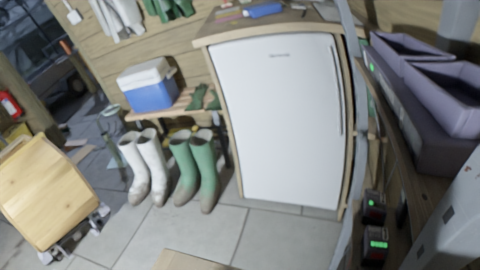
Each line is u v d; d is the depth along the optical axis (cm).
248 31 47.3
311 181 60.8
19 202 137.0
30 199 136.6
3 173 151.1
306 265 58.0
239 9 60.5
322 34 23.7
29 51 665.4
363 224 18.5
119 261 134.0
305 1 28.3
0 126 341.3
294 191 71.6
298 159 62.3
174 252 24.2
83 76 392.0
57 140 306.3
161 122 167.2
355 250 19.3
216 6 80.5
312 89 41.2
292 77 46.3
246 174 90.4
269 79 55.1
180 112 122.3
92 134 282.7
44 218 139.9
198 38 63.8
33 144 152.2
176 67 129.6
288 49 41.0
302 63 39.2
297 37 34.7
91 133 286.5
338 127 35.6
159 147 133.9
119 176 192.0
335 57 23.4
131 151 143.5
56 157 139.4
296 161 63.7
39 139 152.1
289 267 64.6
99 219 162.6
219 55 65.1
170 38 117.2
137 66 137.9
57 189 137.4
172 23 108.7
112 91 184.5
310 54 33.9
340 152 40.6
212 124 139.1
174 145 125.0
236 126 79.7
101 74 178.4
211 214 112.7
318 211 63.8
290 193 74.1
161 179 140.8
